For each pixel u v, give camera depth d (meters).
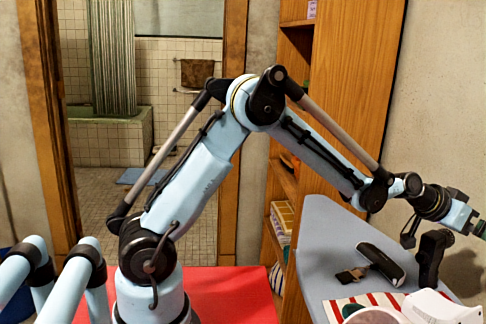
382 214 1.203
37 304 0.251
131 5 3.042
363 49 1.057
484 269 0.734
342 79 1.083
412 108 1.028
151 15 3.726
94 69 3.182
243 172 1.795
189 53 3.913
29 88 1.504
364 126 1.149
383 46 1.060
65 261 0.215
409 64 1.041
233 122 0.449
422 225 0.971
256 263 2.010
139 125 3.404
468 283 0.781
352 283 0.737
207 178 0.424
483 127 0.748
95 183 3.126
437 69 0.908
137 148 3.485
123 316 0.454
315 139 0.453
